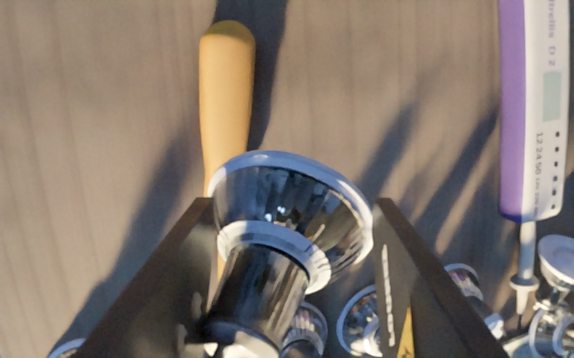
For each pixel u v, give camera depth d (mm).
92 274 211
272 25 208
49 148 191
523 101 239
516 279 288
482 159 267
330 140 232
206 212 108
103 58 189
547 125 244
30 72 181
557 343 307
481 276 292
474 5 239
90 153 197
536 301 307
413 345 73
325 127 230
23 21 175
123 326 55
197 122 209
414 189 256
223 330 97
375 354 256
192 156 212
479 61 249
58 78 185
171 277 76
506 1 232
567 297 332
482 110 258
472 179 268
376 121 238
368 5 220
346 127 233
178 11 194
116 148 200
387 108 238
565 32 233
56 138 191
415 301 74
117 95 195
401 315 83
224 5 199
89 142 196
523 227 277
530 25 225
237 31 183
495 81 256
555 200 262
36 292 204
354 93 230
